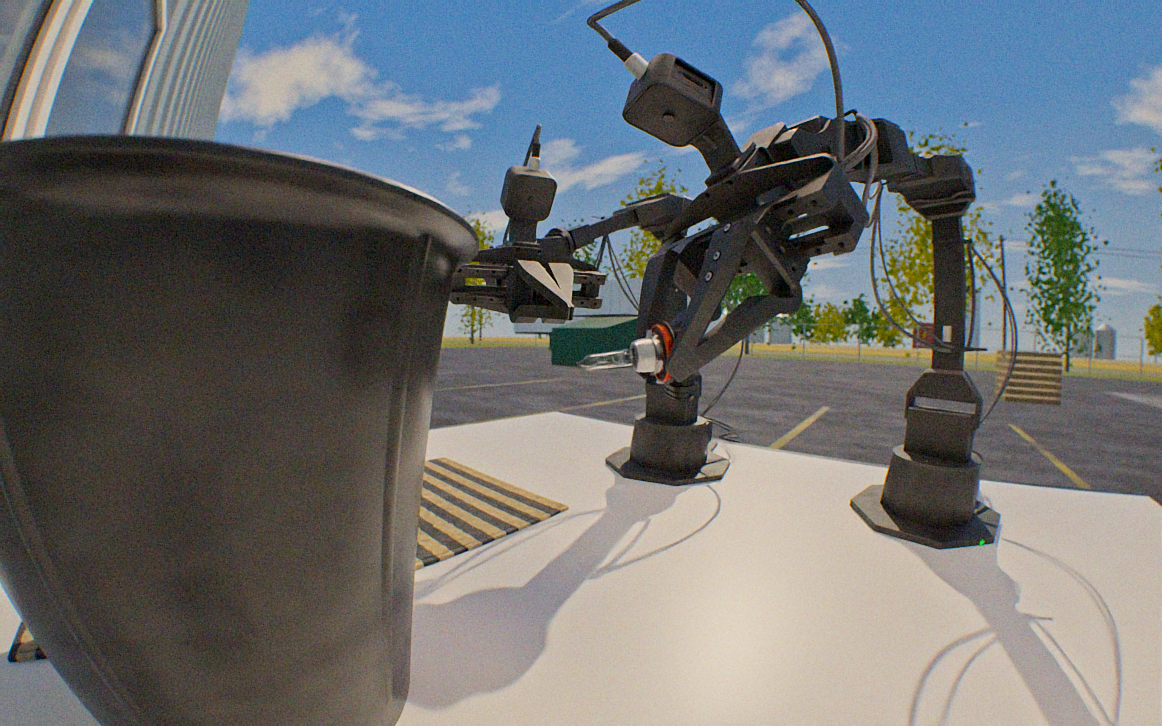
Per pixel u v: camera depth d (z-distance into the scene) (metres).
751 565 0.360
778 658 0.227
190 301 0.075
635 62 0.200
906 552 0.331
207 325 0.079
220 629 0.088
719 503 0.524
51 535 0.055
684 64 0.193
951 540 0.316
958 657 0.172
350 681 0.134
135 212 0.060
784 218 0.180
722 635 0.262
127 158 0.052
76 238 0.052
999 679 0.136
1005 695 0.122
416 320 0.152
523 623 0.286
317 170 0.085
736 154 0.213
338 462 0.121
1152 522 0.181
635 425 0.697
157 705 0.073
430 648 0.248
